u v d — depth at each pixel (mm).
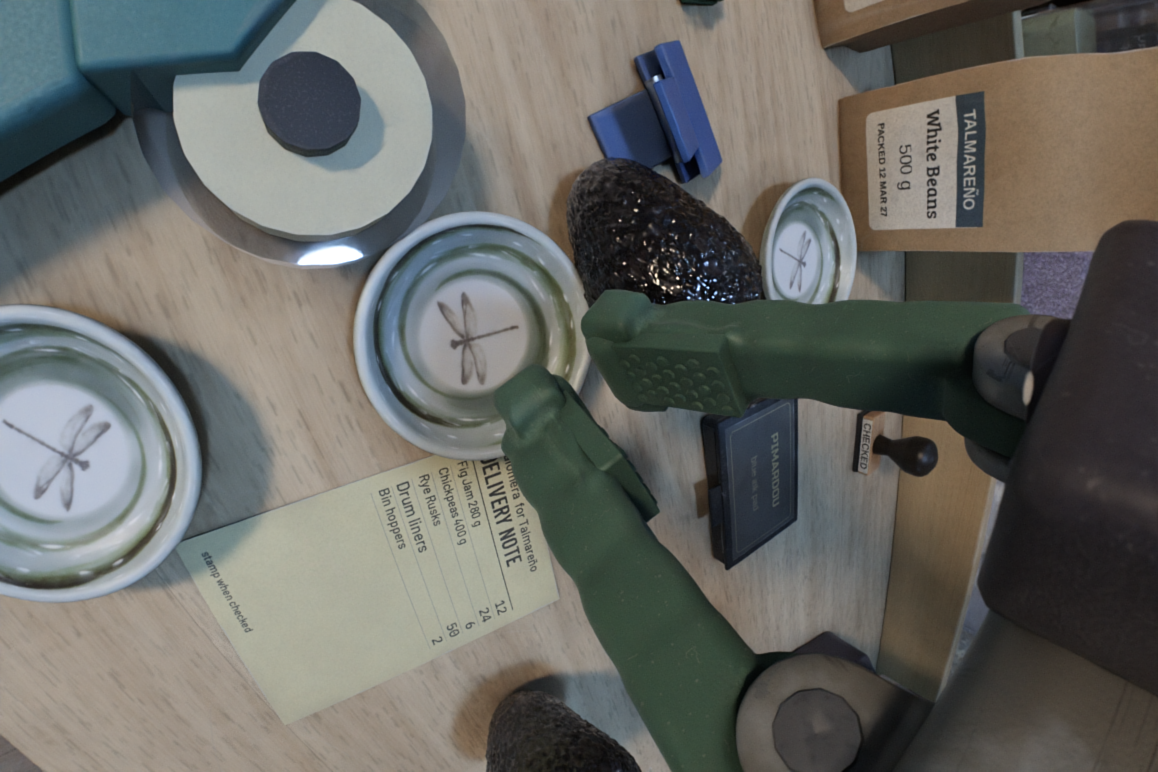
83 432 124
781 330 94
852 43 273
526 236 177
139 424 133
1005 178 220
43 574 117
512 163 188
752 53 240
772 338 94
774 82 254
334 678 196
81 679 139
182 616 158
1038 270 348
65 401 120
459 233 167
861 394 88
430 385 184
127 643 148
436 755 237
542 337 204
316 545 181
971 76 215
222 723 172
